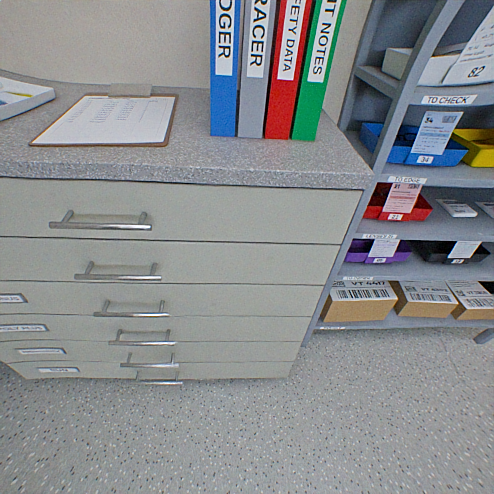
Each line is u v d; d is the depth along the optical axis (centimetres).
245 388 105.8
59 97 64.7
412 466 91.8
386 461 91.5
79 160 42.4
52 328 73.0
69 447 88.8
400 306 114.3
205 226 52.1
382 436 96.2
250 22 41.3
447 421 102.1
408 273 92.6
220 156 46.6
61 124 51.7
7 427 93.3
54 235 52.0
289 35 42.6
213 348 83.0
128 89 67.2
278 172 44.7
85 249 54.7
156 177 44.4
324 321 111.0
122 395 100.4
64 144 45.5
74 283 61.3
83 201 47.4
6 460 88.6
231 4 39.8
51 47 70.7
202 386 105.2
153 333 76.1
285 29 42.0
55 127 50.5
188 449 89.7
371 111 83.3
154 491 82.3
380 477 88.7
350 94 78.1
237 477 85.3
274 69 45.8
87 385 101.9
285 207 50.0
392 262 96.1
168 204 48.5
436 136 66.3
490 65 57.0
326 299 107.9
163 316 63.4
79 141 46.5
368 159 71.5
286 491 83.9
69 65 72.8
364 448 93.2
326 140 55.1
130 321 71.8
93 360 85.6
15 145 44.8
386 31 70.2
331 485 85.9
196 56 72.8
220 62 44.7
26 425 93.1
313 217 51.8
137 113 58.2
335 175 45.5
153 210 49.2
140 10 66.1
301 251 57.6
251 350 84.8
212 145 49.6
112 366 88.6
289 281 63.9
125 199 47.5
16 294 62.8
